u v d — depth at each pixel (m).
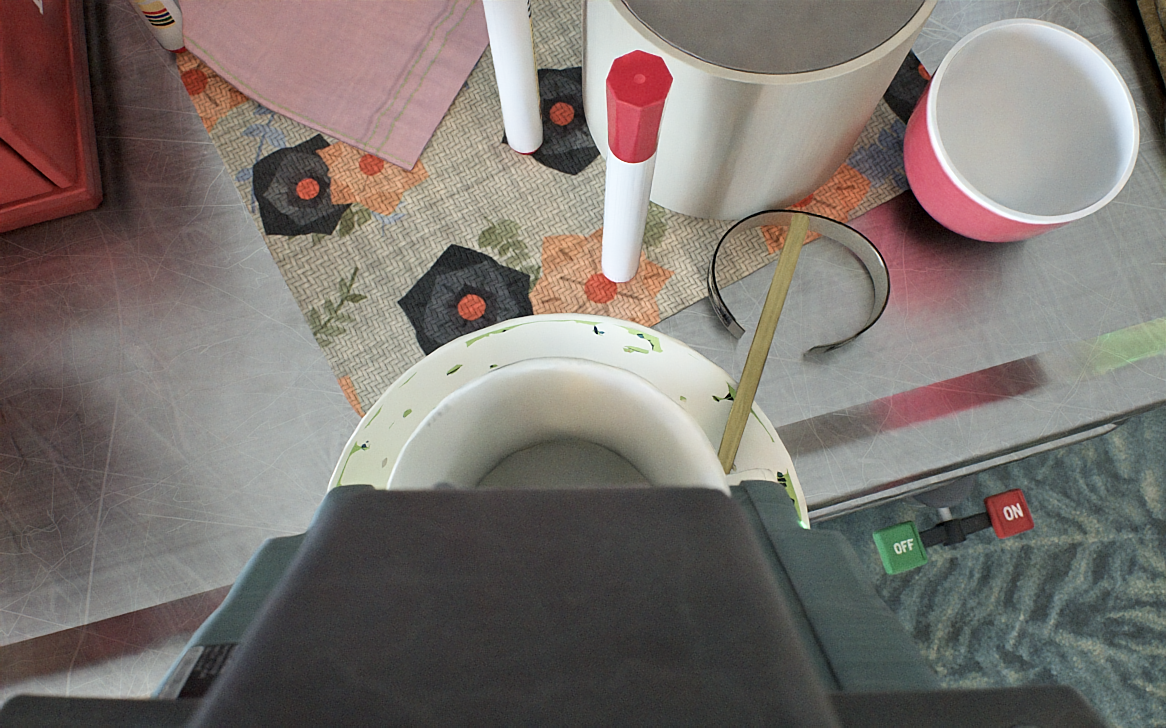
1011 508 1.095
